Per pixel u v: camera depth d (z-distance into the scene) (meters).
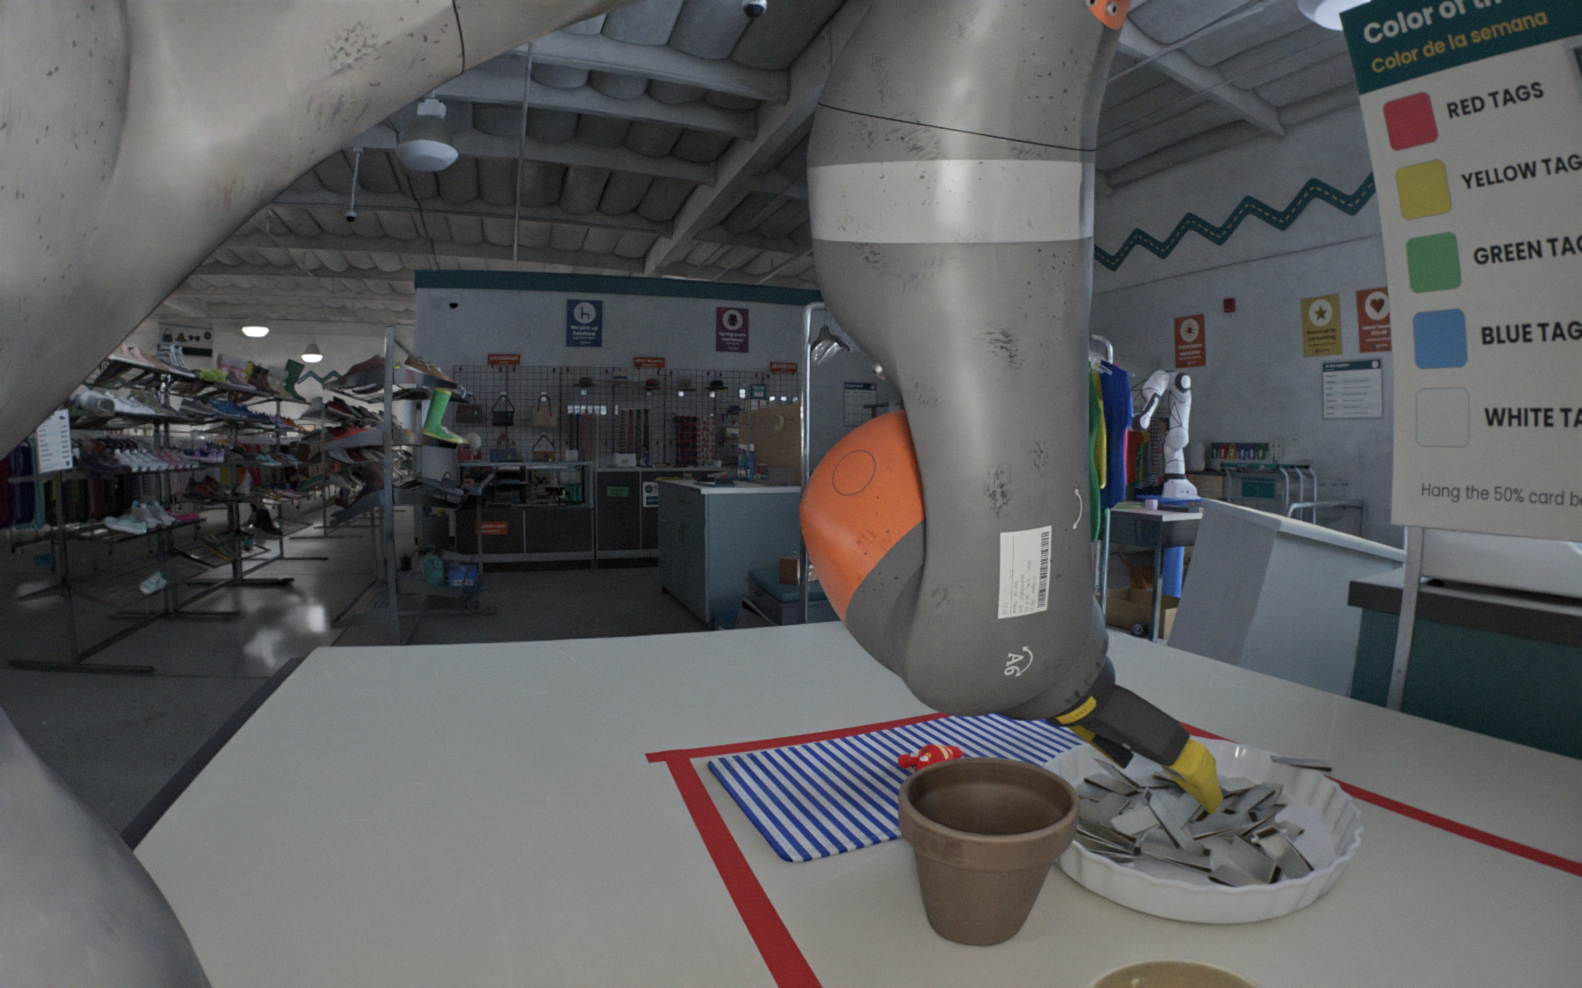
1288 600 1.467
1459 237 0.657
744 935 0.411
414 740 0.694
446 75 0.164
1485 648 0.648
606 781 0.635
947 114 0.248
